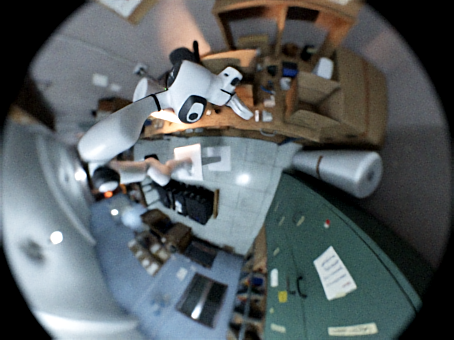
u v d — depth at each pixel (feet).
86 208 4.725
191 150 2.330
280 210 3.213
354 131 0.572
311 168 2.139
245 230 6.267
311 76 0.425
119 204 10.774
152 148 6.540
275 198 4.190
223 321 2.224
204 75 0.371
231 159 4.723
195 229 8.485
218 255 7.798
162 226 9.408
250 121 1.521
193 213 5.033
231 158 4.703
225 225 6.719
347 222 0.559
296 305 0.552
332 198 1.194
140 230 8.105
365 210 0.652
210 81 0.431
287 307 0.658
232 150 4.525
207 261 6.992
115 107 1.625
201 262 5.877
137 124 0.487
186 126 1.976
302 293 0.645
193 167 2.474
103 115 1.463
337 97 0.413
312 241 1.118
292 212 2.266
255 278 3.482
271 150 3.887
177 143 5.447
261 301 2.303
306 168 2.465
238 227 6.365
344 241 0.505
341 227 0.632
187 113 0.601
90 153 0.239
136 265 4.332
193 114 0.651
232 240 7.232
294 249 1.548
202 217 4.881
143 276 3.791
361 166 0.553
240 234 6.603
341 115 0.473
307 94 0.766
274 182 4.391
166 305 2.501
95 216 6.007
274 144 3.731
